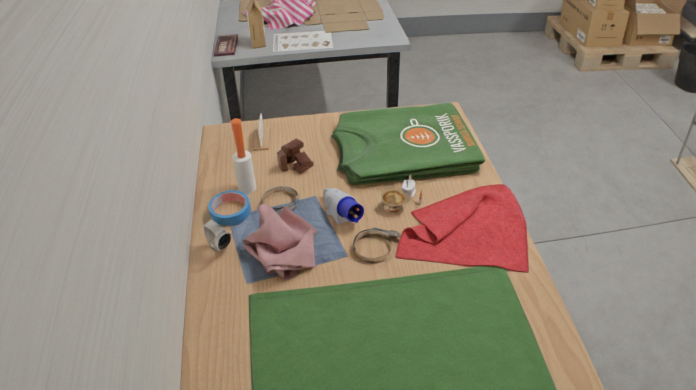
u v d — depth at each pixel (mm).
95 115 672
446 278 1113
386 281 1112
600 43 3356
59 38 562
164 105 1089
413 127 1471
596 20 3241
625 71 3405
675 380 1706
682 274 2082
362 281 1112
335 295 1088
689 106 3083
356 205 1241
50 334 470
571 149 2756
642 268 2124
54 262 505
